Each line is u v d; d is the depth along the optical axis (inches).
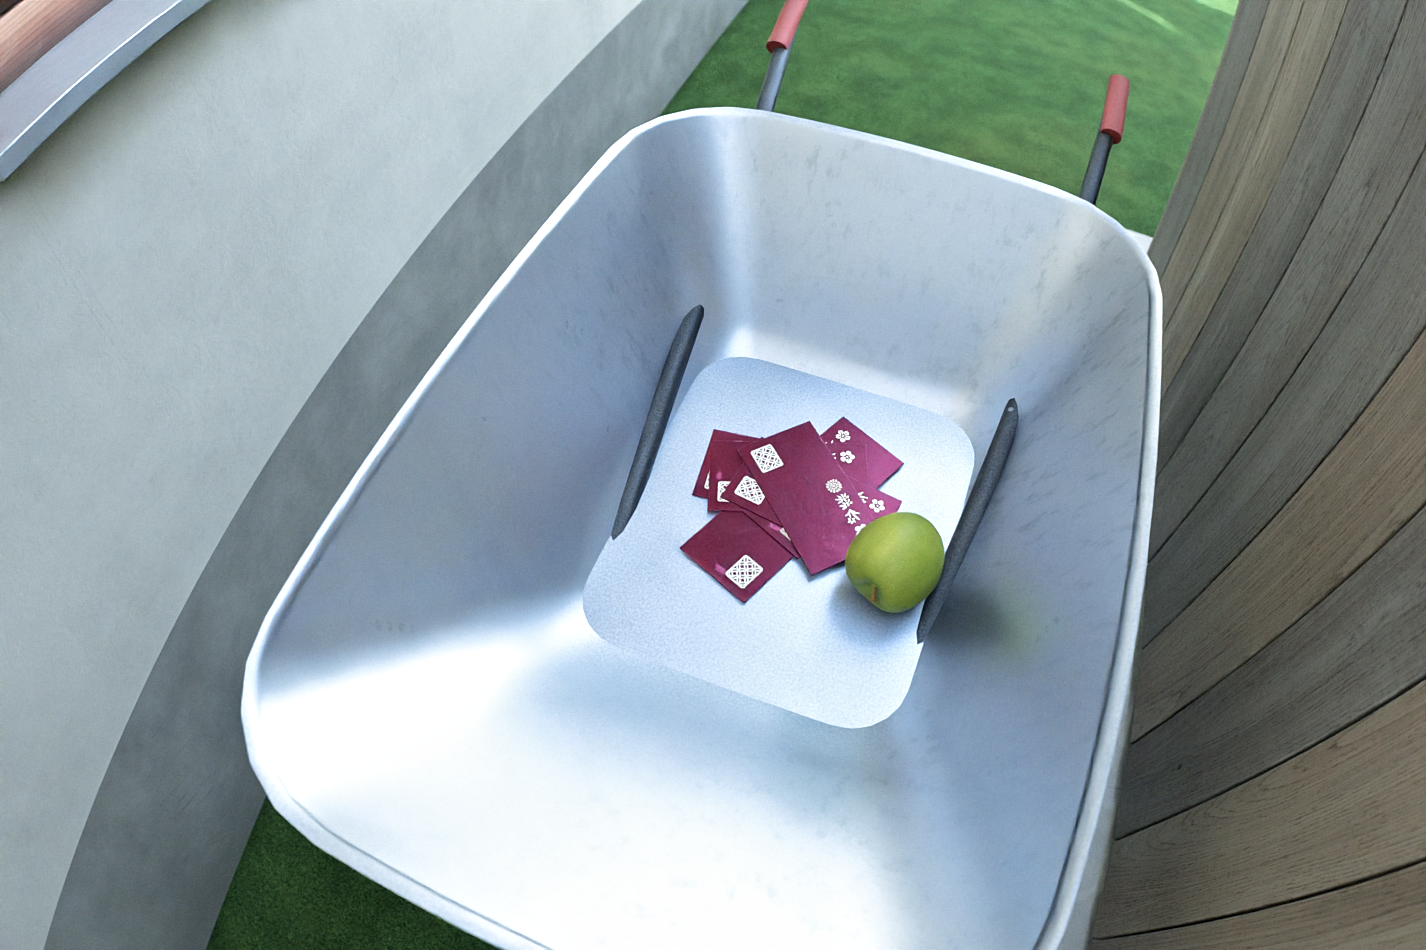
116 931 28.11
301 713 21.89
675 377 37.29
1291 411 29.93
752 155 35.82
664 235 36.59
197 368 29.89
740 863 22.38
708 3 76.04
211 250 28.58
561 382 32.15
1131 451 25.47
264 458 35.97
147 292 25.80
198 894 34.90
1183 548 40.45
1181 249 49.76
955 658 29.87
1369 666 19.82
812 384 38.48
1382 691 18.63
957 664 29.48
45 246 20.11
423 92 38.89
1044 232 32.85
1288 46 30.88
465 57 41.24
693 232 37.28
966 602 31.30
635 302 35.58
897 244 35.50
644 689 30.08
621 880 20.65
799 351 38.88
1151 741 37.23
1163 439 47.97
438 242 45.68
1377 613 20.13
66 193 20.21
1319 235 28.23
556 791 23.58
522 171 52.55
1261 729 26.19
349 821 19.75
